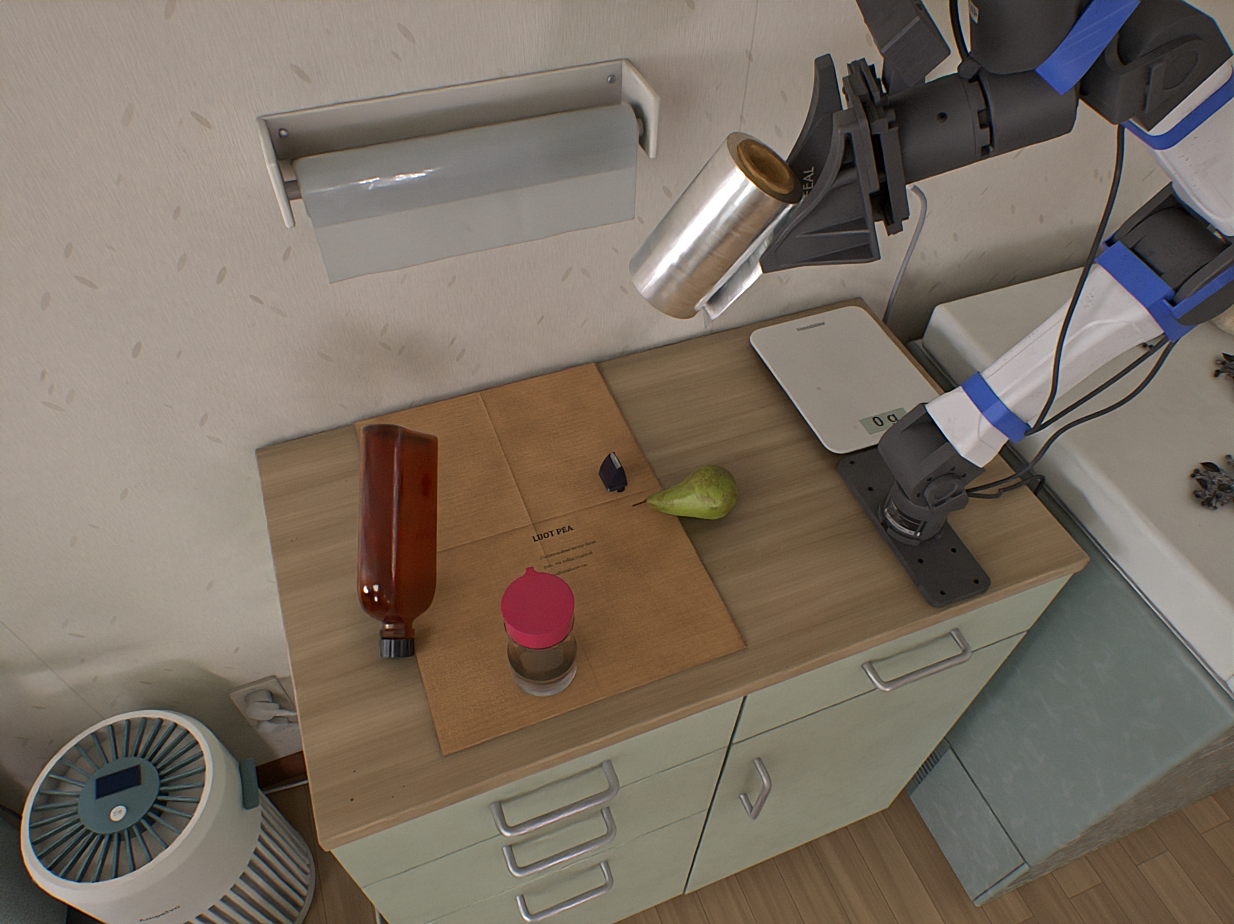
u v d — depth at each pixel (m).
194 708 1.321
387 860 0.798
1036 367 0.749
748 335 1.114
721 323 1.123
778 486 0.954
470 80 0.765
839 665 0.867
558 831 0.924
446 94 0.760
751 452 0.985
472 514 0.915
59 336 0.798
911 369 1.054
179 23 0.651
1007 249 1.233
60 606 1.055
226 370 0.893
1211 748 0.952
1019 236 1.221
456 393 1.039
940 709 1.148
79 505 0.951
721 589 0.867
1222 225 0.650
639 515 0.919
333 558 0.880
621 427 1.000
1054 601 1.062
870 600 0.863
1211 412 1.009
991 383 0.773
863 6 0.494
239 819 1.153
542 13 0.745
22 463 0.884
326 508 0.920
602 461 0.966
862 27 0.874
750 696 0.837
